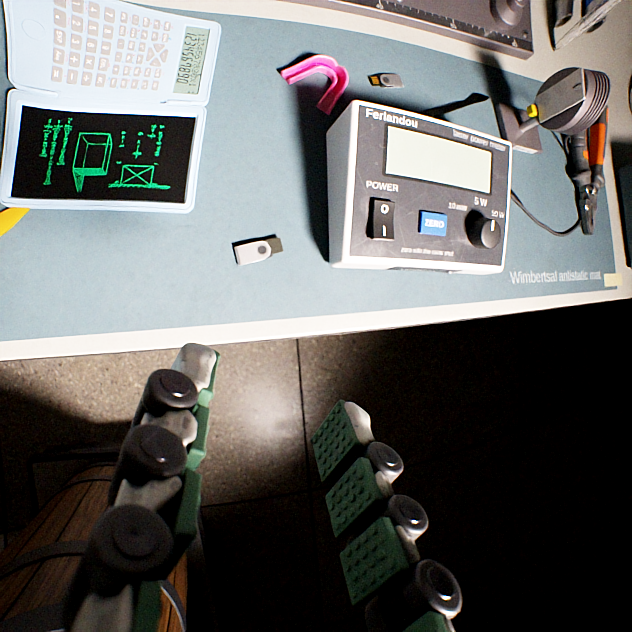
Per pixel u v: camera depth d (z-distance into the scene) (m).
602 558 1.734
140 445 0.075
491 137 0.304
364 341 1.316
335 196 0.302
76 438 1.028
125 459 0.073
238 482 1.177
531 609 1.572
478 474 1.466
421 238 0.306
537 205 0.408
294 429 1.237
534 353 1.573
